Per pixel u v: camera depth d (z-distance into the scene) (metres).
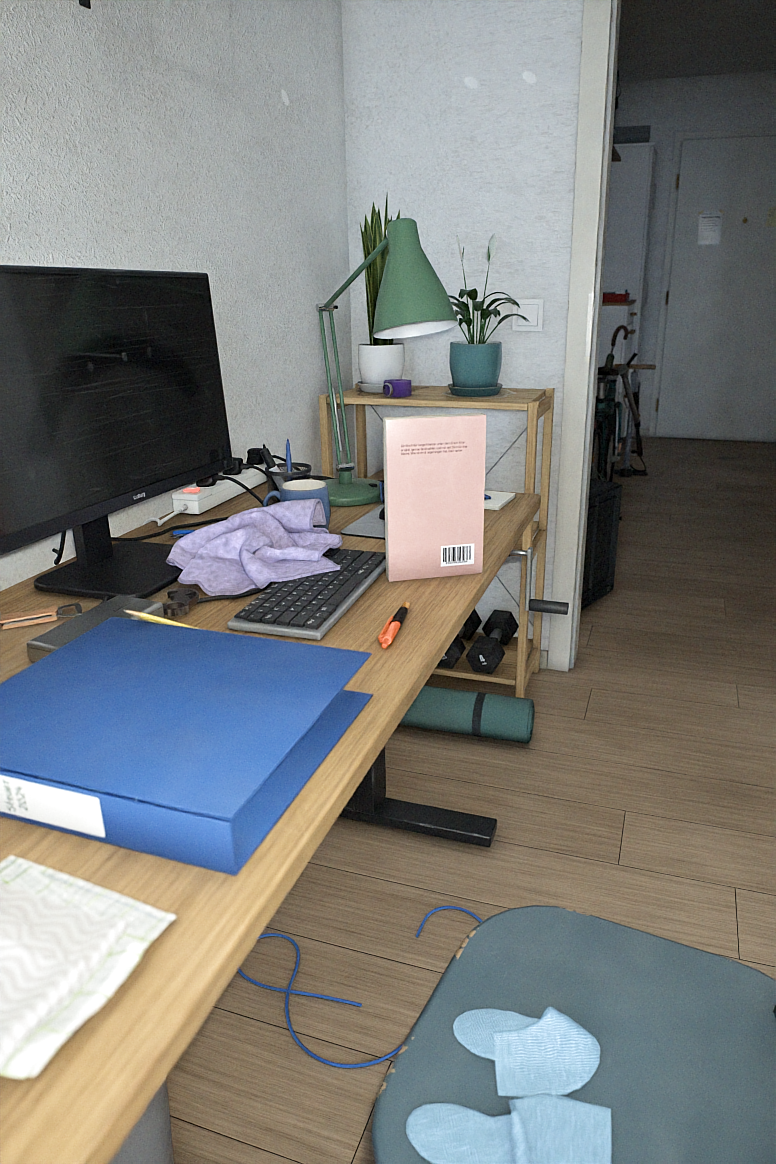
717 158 5.305
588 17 1.888
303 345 2.075
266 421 1.931
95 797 0.608
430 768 2.013
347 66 2.115
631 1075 0.741
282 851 0.612
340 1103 1.187
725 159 5.292
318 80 1.993
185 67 1.481
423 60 2.051
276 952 1.464
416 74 2.068
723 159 5.296
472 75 2.026
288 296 1.968
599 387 3.754
